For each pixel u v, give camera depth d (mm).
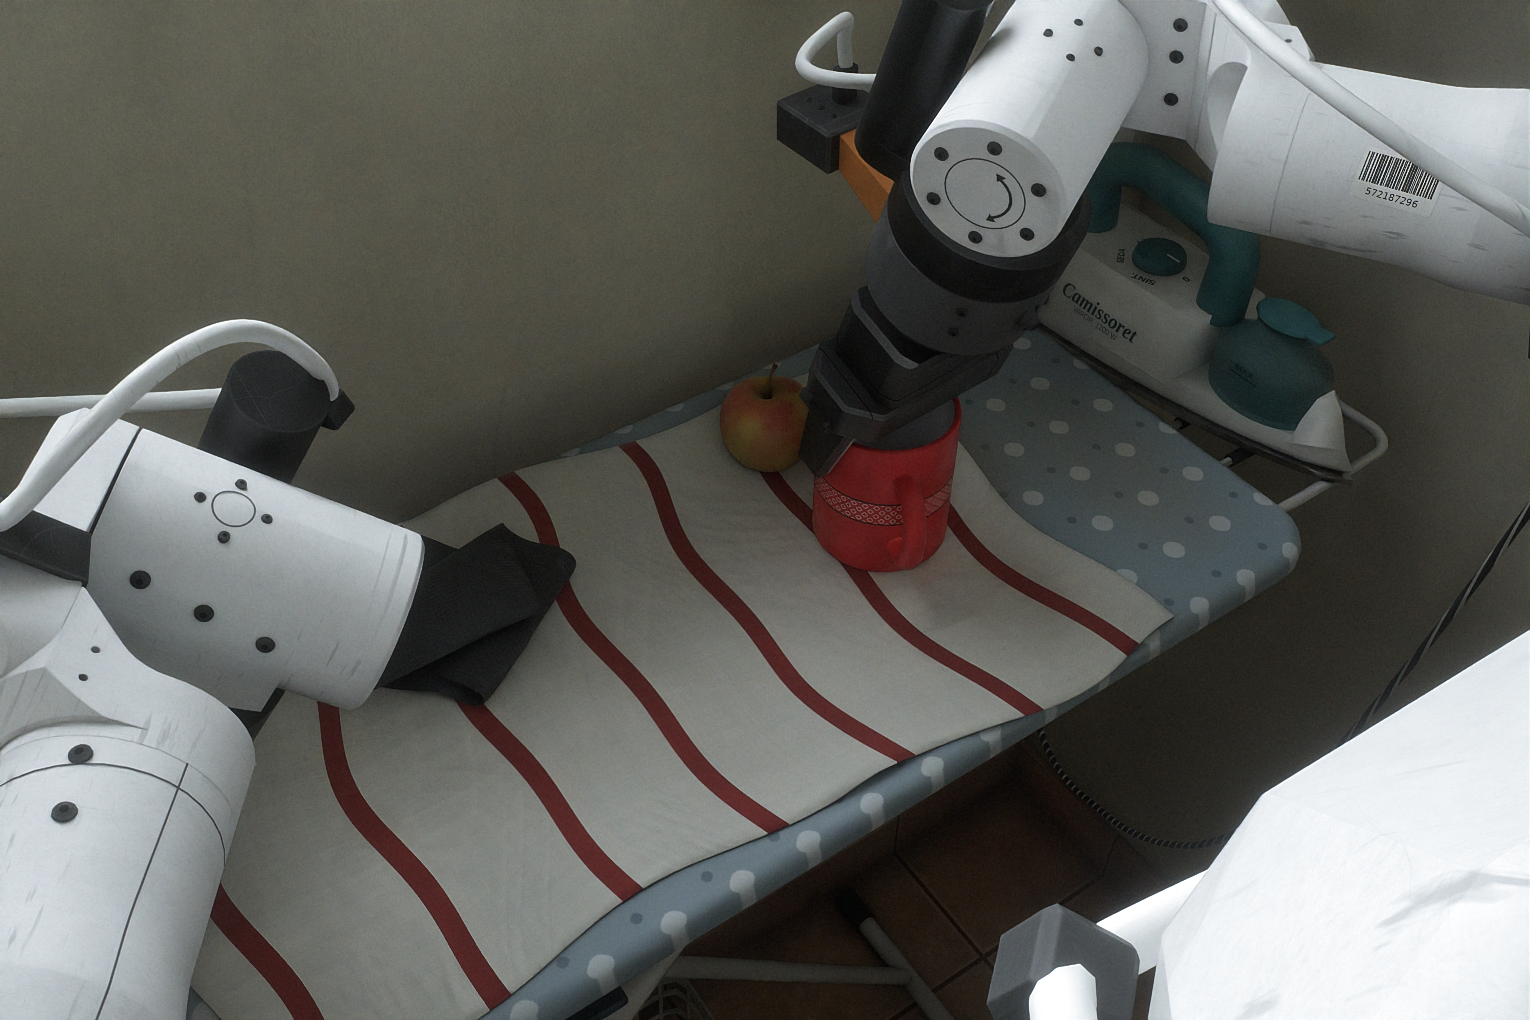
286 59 660
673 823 679
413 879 658
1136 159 904
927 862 1634
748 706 730
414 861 665
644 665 750
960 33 539
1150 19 548
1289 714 1241
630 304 883
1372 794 114
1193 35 544
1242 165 501
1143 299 914
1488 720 119
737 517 831
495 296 817
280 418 457
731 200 879
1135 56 548
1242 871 126
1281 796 130
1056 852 1643
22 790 340
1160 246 937
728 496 844
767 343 981
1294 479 1120
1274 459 892
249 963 626
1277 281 1052
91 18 600
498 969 624
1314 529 1124
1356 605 1119
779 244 928
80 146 630
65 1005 300
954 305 612
